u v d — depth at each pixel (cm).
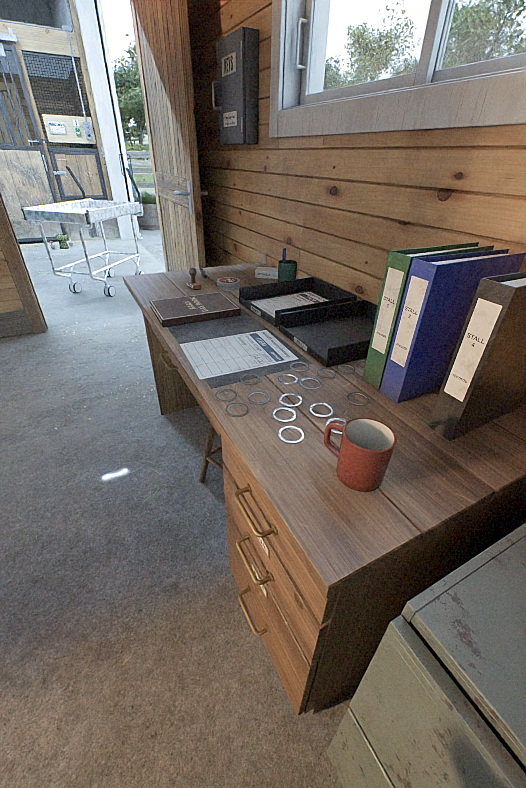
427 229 93.6
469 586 45.1
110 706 90.8
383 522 51.6
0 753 83.1
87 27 441.4
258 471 59.3
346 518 52.0
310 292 137.5
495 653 38.9
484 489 57.3
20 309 262.9
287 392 79.6
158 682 95.2
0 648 100.7
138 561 123.4
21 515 137.7
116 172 530.6
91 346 259.3
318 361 91.8
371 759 59.2
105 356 247.1
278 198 152.1
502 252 73.7
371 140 102.3
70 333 276.9
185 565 122.7
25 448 168.7
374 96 95.7
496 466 61.8
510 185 74.2
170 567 121.9
